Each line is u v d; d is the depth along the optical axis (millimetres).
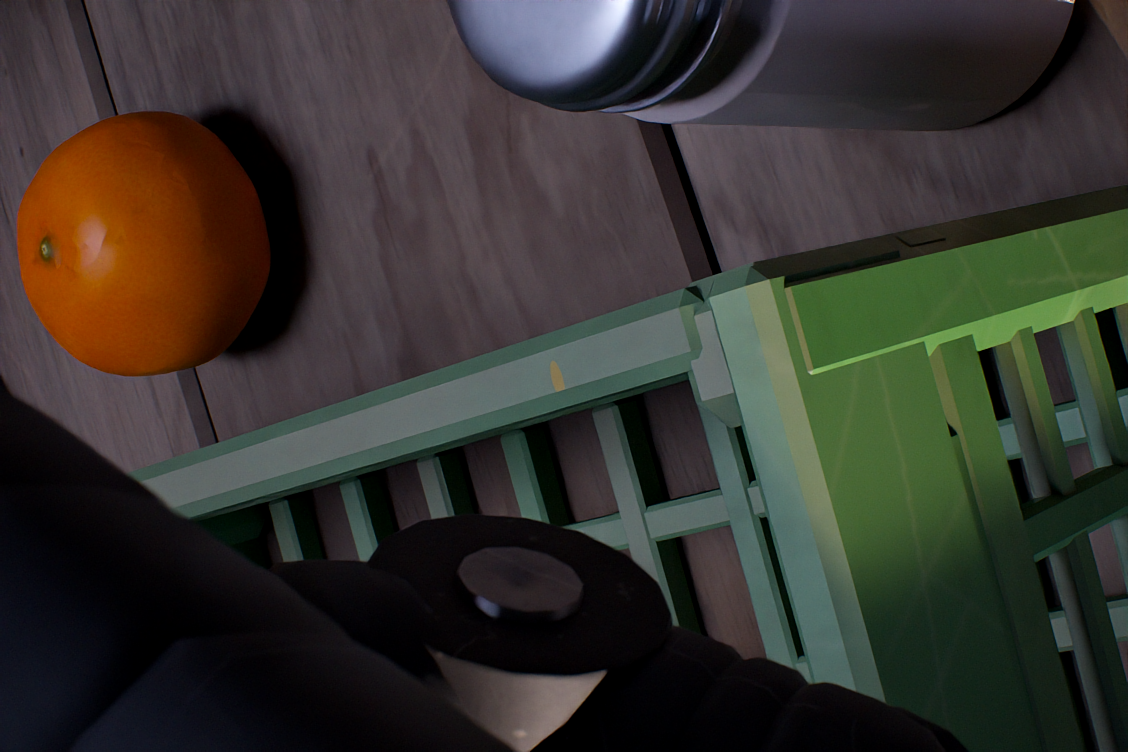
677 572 391
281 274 458
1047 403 261
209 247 428
